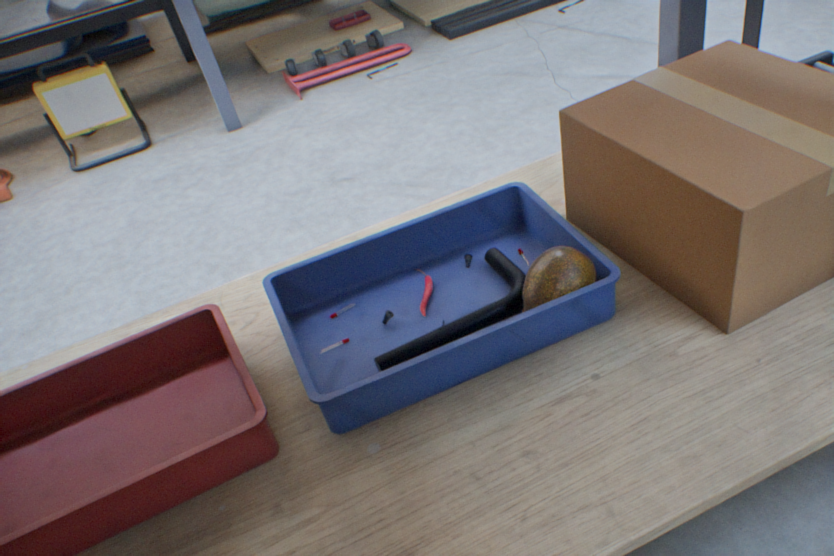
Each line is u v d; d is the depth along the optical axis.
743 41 1.097
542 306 0.733
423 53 2.060
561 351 0.770
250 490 0.701
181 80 2.219
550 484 0.650
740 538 0.835
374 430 0.731
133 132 1.986
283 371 0.818
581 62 1.844
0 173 1.915
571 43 1.941
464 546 0.618
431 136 1.683
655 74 0.861
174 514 0.695
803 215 0.688
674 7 1.028
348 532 0.648
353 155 1.678
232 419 0.770
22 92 2.372
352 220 1.473
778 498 0.864
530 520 0.626
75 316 1.384
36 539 0.643
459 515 0.642
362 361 0.803
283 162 1.710
